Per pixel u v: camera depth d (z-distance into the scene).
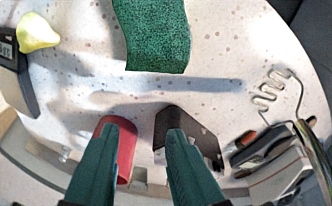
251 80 0.166
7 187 0.148
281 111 0.204
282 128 0.208
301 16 0.553
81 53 0.145
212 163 0.177
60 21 0.114
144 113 0.210
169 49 0.120
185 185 0.054
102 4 0.109
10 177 0.181
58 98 0.195
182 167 0.065
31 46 0.103
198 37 0.135
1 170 0.165
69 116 0.225
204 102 0.193
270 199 0.282
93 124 0.235
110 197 0.056
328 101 0.358
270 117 0.215
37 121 0.251
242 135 0.248
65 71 0.161
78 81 0.173
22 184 0.203
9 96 0.150
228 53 0.144
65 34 0.126
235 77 0.165
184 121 0.176
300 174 0.238
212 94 0.184
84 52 0.144
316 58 0.457
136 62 0.128
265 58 0.143
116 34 0.133
